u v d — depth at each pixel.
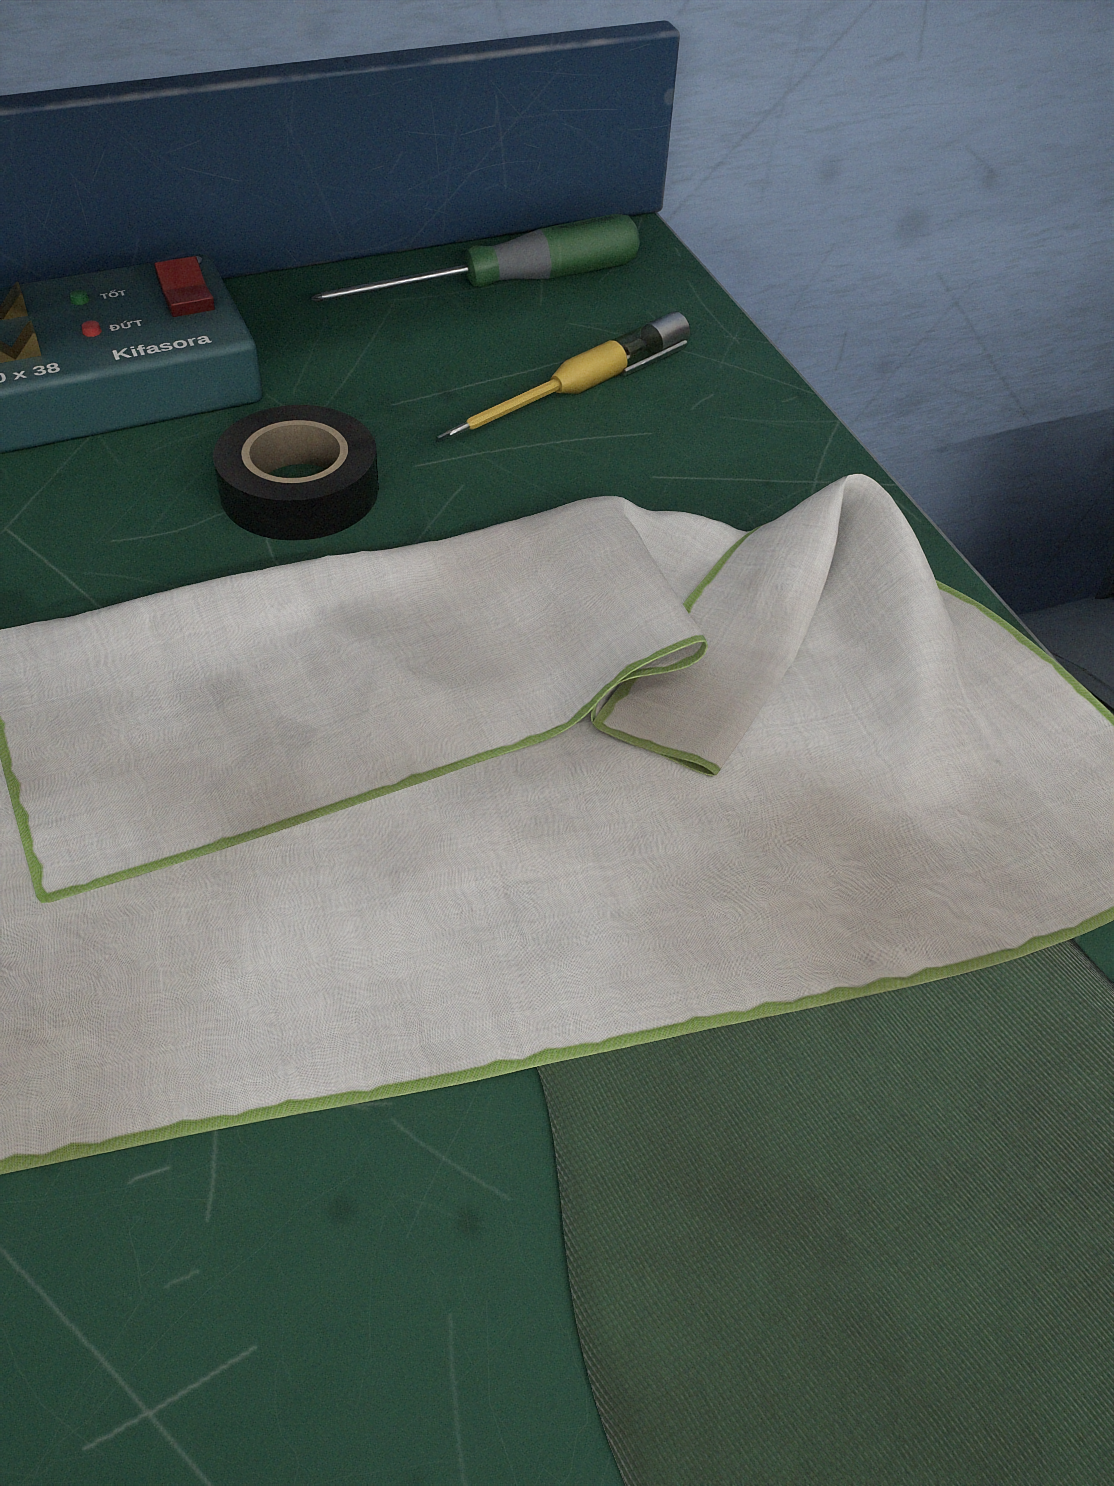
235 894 0.419
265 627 0.494
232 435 0.546
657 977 0.401
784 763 0.461
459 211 0.679
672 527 0.534
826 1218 0.356
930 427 0.936
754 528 0.549
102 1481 0.311
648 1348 0.334
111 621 0.487
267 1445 0.317
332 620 0.500
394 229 0.673
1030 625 0.811
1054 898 0.429
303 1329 0.335
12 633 0.489
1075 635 0.778
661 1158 0.366
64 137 0.588
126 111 0.590
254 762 0.454
